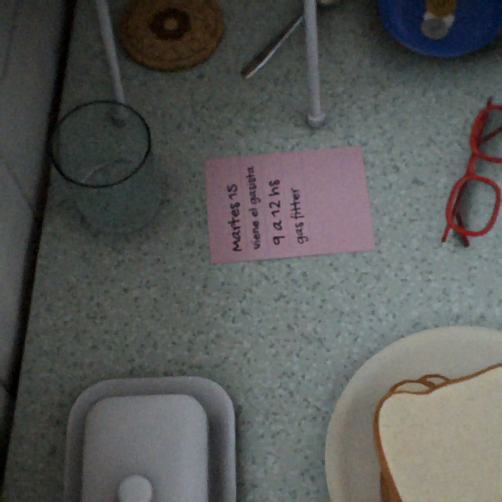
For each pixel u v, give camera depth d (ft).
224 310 2.229
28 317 2.357
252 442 2.102
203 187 2.362
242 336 2.202
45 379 2.173
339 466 2.021
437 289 2.236
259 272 2.266
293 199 2.339
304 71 2.492
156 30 2.533
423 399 1.934
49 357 2.194
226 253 2.285
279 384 2.154
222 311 2.228
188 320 2.222
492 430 1.905
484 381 1.946
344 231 2.300
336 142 2.403
